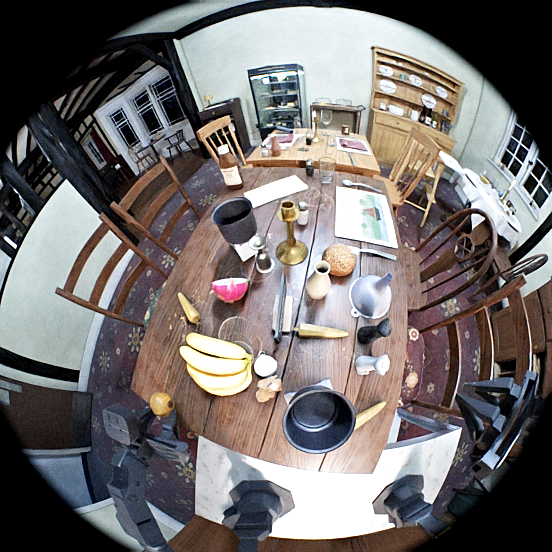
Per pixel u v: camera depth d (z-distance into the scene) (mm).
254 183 687
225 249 539
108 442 778
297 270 471
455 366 339
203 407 348
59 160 433
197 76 1189
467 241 1103
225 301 427
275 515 193
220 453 364
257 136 2355
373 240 474
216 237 570
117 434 109
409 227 1353
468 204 1278
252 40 620
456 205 1433
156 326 459
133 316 1357
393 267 433
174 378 386
